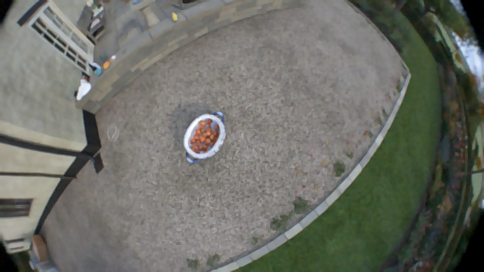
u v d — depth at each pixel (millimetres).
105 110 1692
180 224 1406
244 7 1761
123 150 1573
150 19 1524
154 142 1597
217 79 1754
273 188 1497
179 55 1846
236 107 1678
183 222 1413
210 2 1522
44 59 603
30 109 426
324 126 1634
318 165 1540
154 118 1656
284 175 1524
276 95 1710
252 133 1618
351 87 1759
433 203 942
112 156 1554
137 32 2142
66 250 1030
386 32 2144
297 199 1466
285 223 1409
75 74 1349
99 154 1555
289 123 1641
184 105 1686
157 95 1719
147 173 1521
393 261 981
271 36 1918
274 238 1367
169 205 1451
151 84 1756
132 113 1674
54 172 973
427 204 1100
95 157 1539
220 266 1292
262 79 1754
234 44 1875
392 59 1995
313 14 2108
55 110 837
